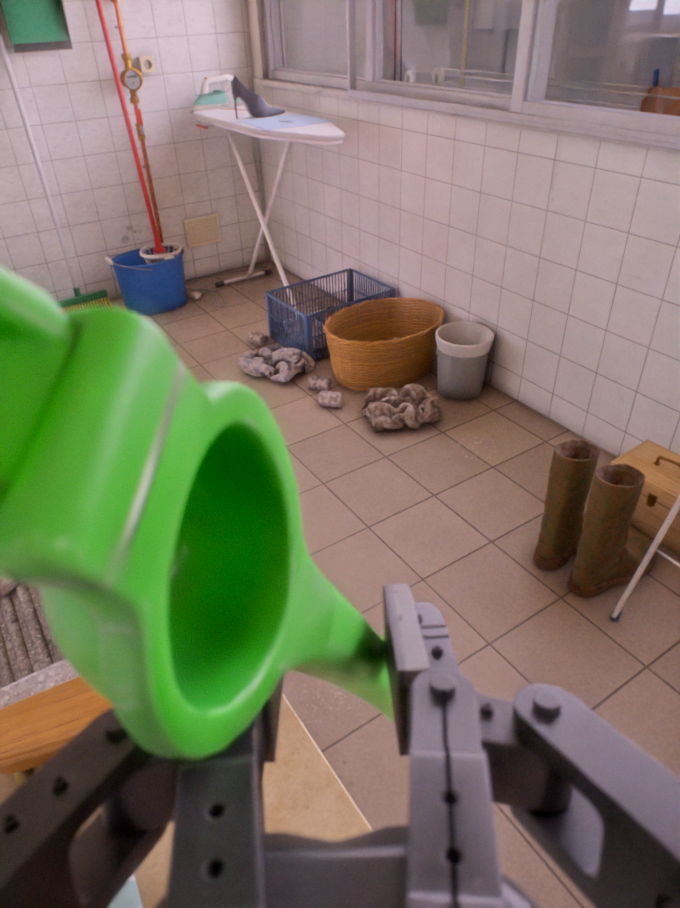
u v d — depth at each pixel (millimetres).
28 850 92
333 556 1765
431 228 2484
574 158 1854
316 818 370
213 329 3010
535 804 116
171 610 125
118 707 83
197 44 3024
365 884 86
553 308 2111
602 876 101
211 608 128
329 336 2388
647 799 95
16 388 71
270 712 131
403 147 2460
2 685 603
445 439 2209
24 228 2992
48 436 67
